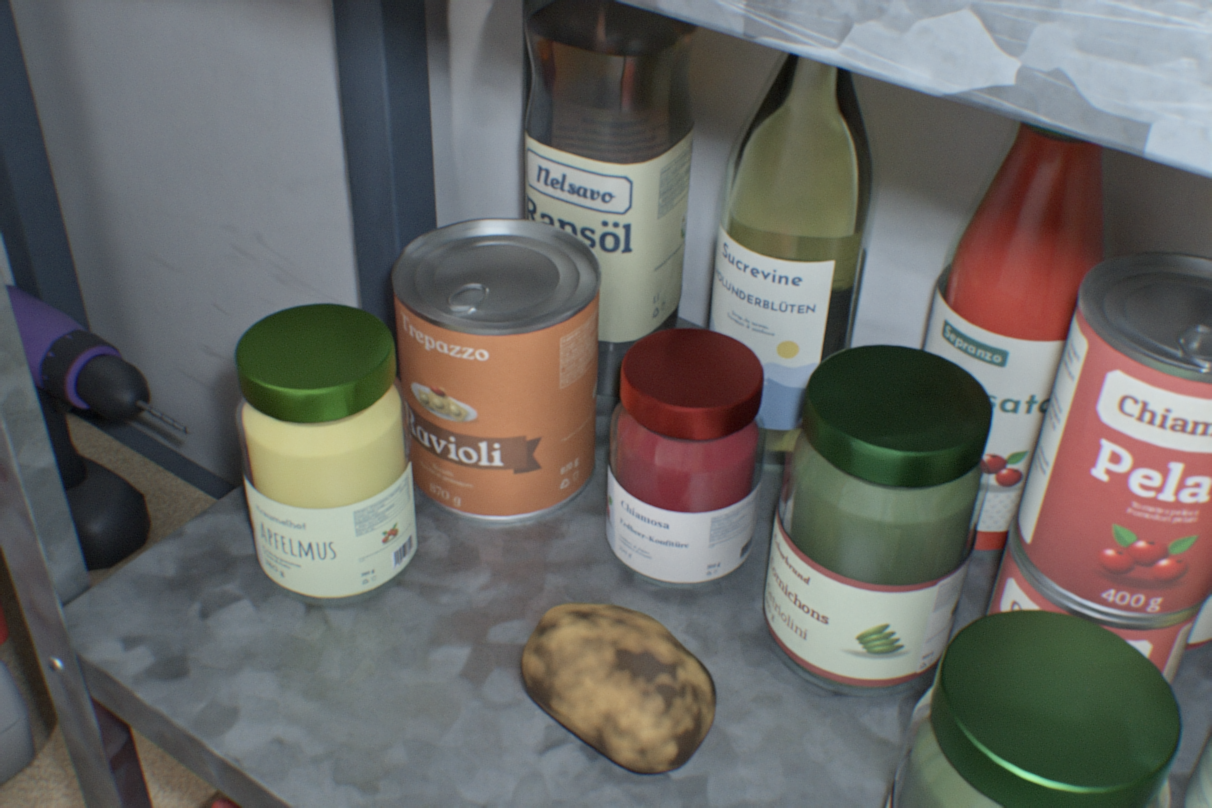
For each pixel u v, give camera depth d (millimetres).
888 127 712
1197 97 204
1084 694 429
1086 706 425
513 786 562
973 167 694
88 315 1344
